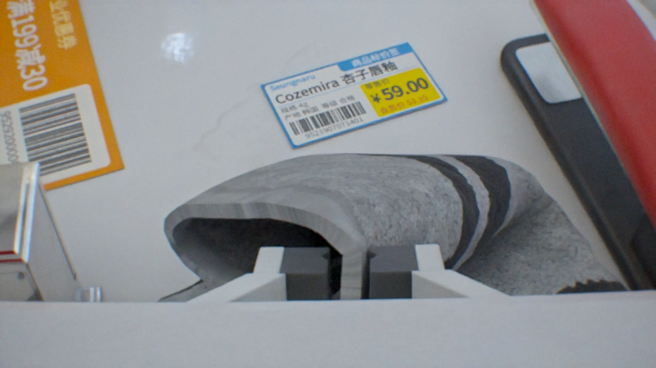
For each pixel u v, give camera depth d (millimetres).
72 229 339
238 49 400
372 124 374
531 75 380
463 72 393
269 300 173
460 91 386
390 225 205
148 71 391
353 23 411
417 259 182
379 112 376
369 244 195
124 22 411
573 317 133
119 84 386
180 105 379
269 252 188
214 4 419
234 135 369
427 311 137
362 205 201
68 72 389
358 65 393
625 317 132
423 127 373
